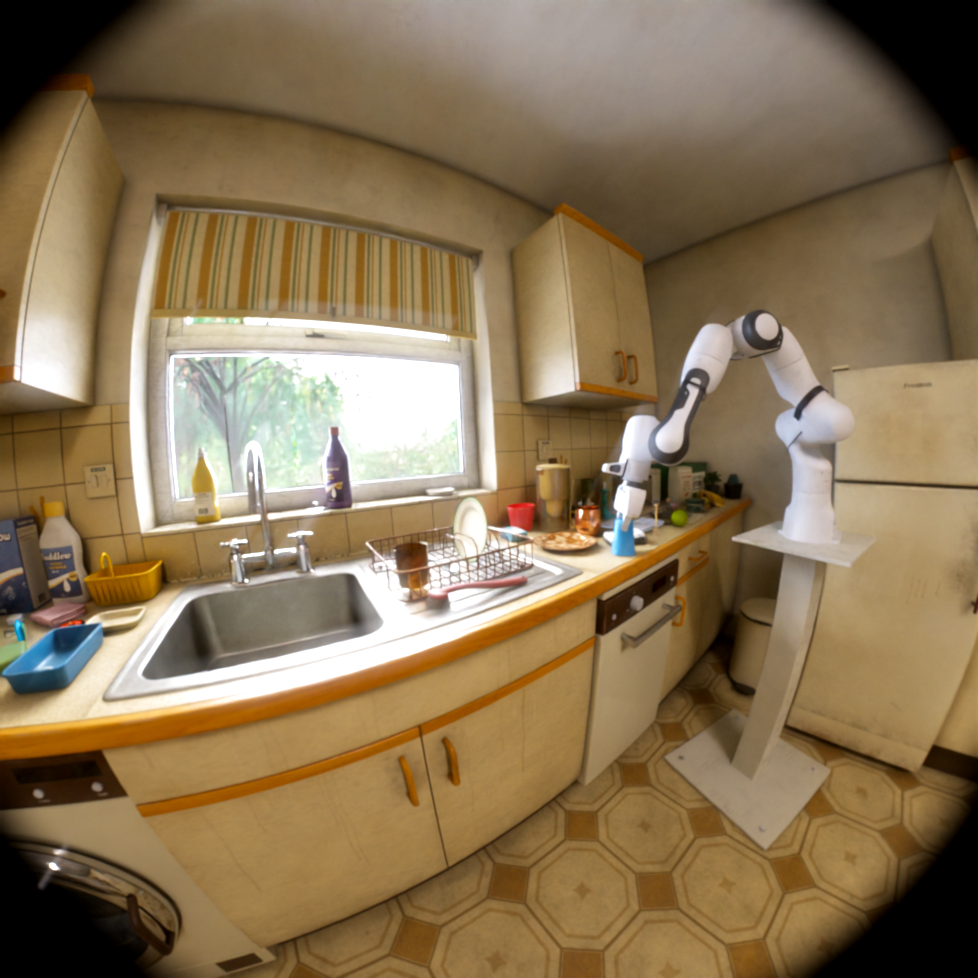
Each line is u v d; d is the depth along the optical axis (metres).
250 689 0.345
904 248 0.675
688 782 0.816
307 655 0.436
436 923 0.476
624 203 1.280
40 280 0.310
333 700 0.388
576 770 0.805
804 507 0.681
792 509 0.726
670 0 0.352
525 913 0.497
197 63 0.416
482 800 0.603
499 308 1.254
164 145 0.530
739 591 1.574
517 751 0.651
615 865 0.595
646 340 1.323
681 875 0.516
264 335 0.921
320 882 0.388
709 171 0.968
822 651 0.806
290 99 0.644
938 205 0.492
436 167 1.047
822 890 0.319
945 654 0.454
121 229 0.525
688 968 0.284
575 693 0.751
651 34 0.464
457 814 0.565
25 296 0.283
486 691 0.587
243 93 0.568
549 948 0.401
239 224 0.744
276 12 0.361
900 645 0.581
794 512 0.715
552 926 0.455
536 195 1.272
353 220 0.926
